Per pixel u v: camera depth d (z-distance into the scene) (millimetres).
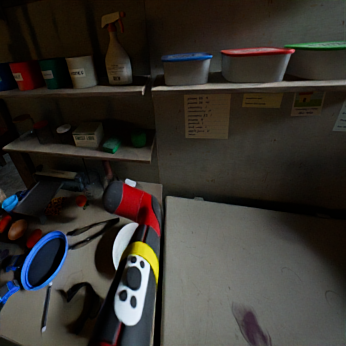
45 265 624
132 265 281
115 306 229
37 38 740
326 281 514
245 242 630
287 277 531
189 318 475
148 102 740
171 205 800
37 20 705
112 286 261
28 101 911
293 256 578
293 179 726
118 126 835
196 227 697
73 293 539
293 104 601
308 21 500
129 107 774
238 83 446
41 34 727
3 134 957
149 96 726
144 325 221
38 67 677
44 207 786
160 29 606
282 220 688
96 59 714
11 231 707
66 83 639
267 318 461
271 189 774
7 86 690
